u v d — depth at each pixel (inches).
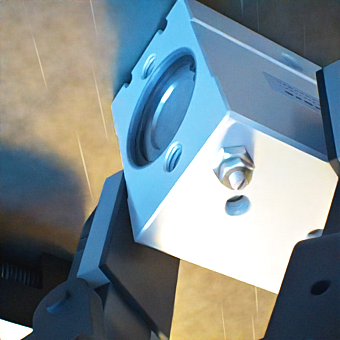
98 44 7.22
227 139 5.50
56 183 8.09
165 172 5.92
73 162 7.96
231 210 5.97
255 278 6.37
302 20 7.37
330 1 7.30
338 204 4.50
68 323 5.19
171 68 6.75
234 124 5.44
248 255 6.21
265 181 5.78
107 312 5.50
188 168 5.62
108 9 7.02
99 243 5.93
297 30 7.43
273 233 6.11
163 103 6.81
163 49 6.88
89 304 5.23
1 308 7.54
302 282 3.82
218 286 9.33
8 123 7.58
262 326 9.88
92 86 7.47
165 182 5.86
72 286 5.56
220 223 5.96
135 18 7.11
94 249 5.90
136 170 6.42
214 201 5.83
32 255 8.62
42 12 6.95
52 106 7.54
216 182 5.72
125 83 7.45
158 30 7.16
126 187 6.49
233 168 5.42
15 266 8.24
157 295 6.14
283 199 5.91
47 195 8.16
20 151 7.79
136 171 6.41
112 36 7.19
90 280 5.73
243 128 5.47
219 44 6.48
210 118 5.59
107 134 7.82
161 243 6.00
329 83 5.80
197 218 5.90
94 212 6.80
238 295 9.48
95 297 5.45
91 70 7.36
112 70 7.40
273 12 7.28
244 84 6.05
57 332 5.18
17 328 7.53
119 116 7.23
